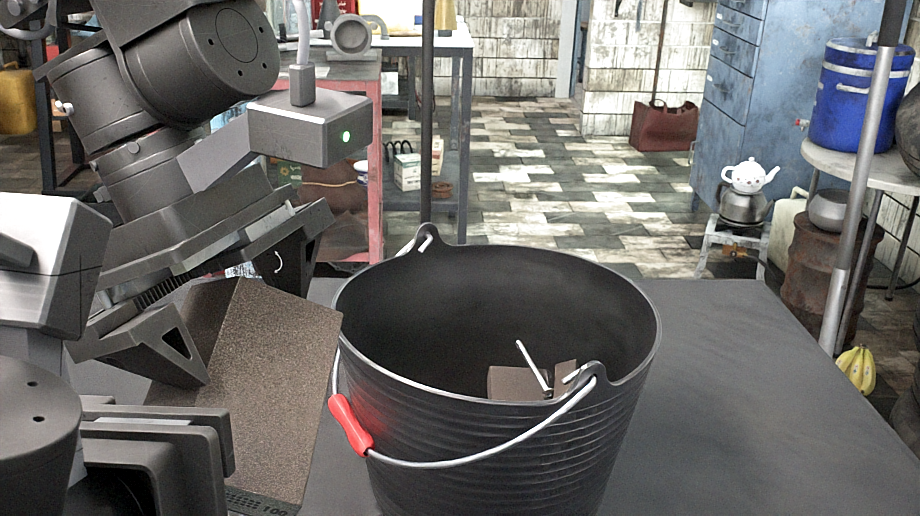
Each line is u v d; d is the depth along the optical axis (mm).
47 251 253
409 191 3247
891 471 969
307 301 483
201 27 361
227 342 442
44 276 250
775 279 3212
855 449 1005
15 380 235
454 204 3157
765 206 3207
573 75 6037
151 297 415
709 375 1148
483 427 704
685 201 4177
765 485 940
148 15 361
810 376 1153
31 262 252
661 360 1181
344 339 765
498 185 4319
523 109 5771
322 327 476
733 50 3490
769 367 1172
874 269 3488
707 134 3787
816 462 980
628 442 1006
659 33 4968
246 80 378
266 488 401
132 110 397
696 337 1244
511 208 4022
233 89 371
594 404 714
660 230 3817
